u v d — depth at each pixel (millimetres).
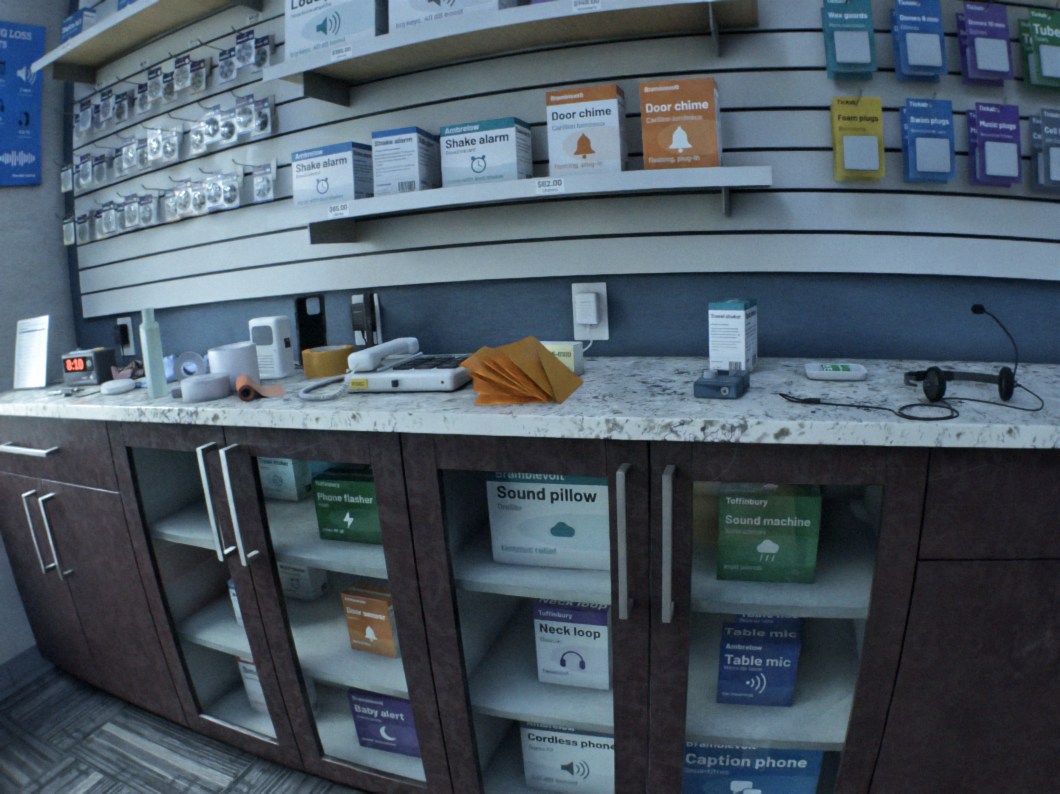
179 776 1327
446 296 1446
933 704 847
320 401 1079
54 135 1677
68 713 1495
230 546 1163
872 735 885
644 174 1049
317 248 1485
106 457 1232
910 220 1117
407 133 1183
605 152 1138
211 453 1123
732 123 1172
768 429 820
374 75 1338
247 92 1449
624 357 1345
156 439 1164
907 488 797
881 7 1030
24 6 1434
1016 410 789
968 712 833
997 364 1115
